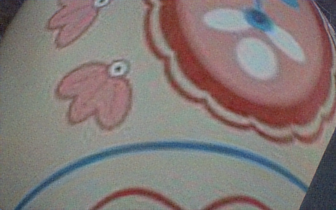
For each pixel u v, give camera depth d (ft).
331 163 0.176
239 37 0.847
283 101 0.821
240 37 0.848
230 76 0.809
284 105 0.819
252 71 0.823
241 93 0.800
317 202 0.169
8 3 1.236
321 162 0.186
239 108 0.787
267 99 0.810
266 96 0.812
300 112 0.829
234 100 0.791
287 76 0.845
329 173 0.173
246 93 0.802
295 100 0.833
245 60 0.829
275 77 0.834
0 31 1.266
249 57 0.834
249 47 0.843
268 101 0.809
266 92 0.815
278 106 0.813
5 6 1.240
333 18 1.253
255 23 0.871
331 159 0.178
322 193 0.170
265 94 0.813
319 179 0.178
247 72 0.820
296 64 0.866
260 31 0.866
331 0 1.235
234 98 0.793
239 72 0.816
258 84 0.816
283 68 0.849
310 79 0.869
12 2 1.235
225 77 0.806
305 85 0.857
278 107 0.812
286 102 0.823
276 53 0.856
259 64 0.834
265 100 0.808
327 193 0.166
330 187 0.166
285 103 0.821
